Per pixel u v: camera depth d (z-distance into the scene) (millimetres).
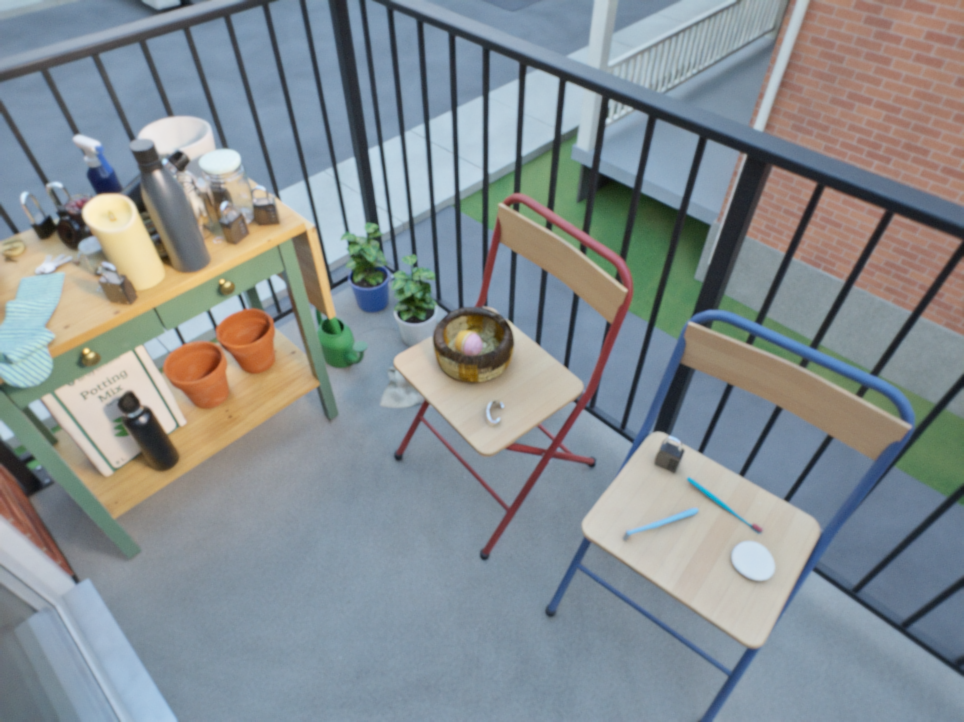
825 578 1624
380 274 2316
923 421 1211
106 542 1798
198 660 1589
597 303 1471
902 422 1135
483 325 1685
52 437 1760
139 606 1678
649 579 1259
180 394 1891
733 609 1216
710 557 1284
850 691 1539
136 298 1346
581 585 1708
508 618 1651
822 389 1207
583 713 1506
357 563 1752
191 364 1853
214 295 1497
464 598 1686
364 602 1680
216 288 1491
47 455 1408
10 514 1528
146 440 1605
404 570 1738
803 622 1645
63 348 1272
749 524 1327
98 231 1255
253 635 1627
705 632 1628
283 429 2052
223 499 1885
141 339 1423
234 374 1942
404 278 2137
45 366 1247
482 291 1746
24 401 1310
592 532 1321
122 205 1305
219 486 1914
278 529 1820
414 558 1760
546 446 2005
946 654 1490
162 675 1567
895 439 1157
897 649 1603
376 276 2304
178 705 1523
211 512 1857
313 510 1859
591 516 1345
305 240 1590
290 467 1957
